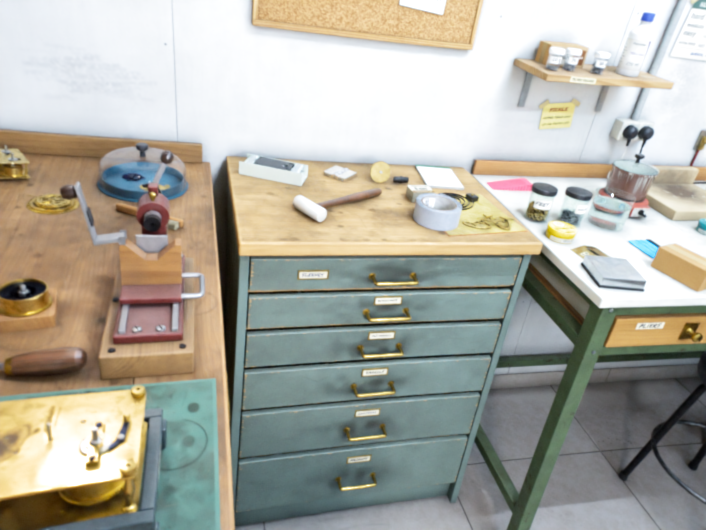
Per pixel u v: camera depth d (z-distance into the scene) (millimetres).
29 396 774
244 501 1570
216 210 1637
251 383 1376
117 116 1452
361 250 1240
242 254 1171
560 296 1480
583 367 1342
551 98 1736
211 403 802
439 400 1576
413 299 1377
